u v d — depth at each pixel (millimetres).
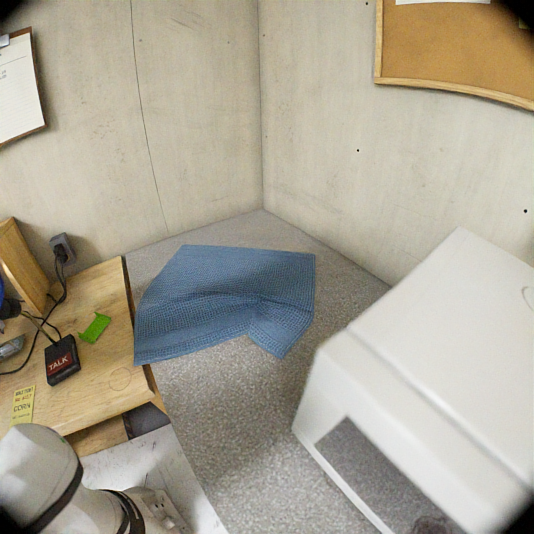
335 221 672
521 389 86
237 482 242
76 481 142
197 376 388
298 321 487
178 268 655
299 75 532
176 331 470
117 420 752
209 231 842
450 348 127
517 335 122
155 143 618
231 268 648
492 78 181
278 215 928
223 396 358
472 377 106
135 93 497
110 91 453
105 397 335
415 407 102
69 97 393
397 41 275
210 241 781
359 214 584
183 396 354
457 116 275
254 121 761
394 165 439
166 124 604
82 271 662
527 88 141
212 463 264
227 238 793
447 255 222
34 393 305
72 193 538
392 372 123
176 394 357
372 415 113
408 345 135
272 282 594
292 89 580
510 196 249
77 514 119
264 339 452
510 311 143
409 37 252
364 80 393
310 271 627
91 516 135
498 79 173
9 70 231
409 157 399
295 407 339
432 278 190
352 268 638
